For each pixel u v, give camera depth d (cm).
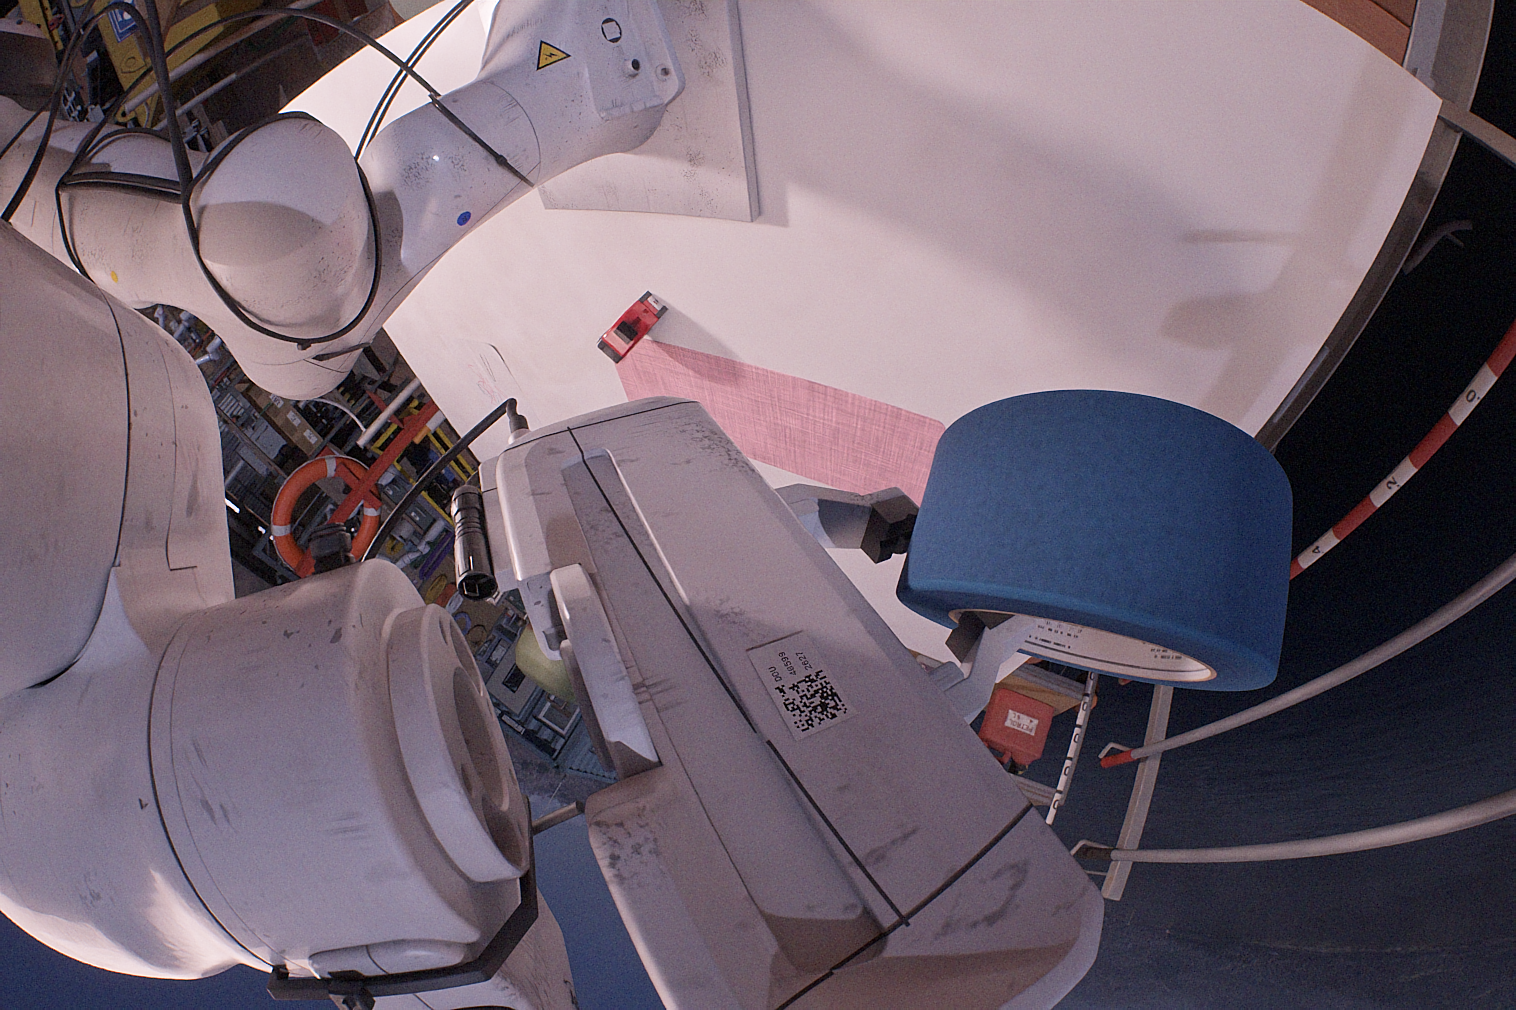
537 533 12.2
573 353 80.3
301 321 19.4
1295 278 22.3
